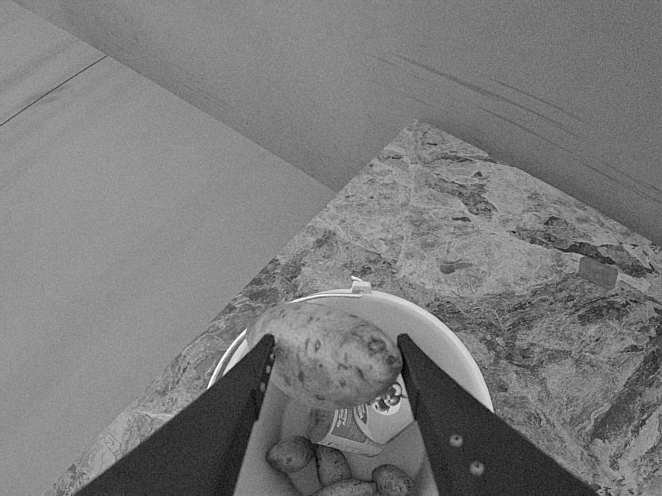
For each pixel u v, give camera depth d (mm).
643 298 715
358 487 506
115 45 2367
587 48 664
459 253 795
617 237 794
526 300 730
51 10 2796
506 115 901
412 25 894
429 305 737
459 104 974
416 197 879
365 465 590
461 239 813
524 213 841
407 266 785
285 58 1319
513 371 660
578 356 665
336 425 482
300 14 1113
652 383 626
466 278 763
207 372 688
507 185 886
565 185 923
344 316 170
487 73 855
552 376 650
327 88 1289
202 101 2074
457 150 953
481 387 387
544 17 678
